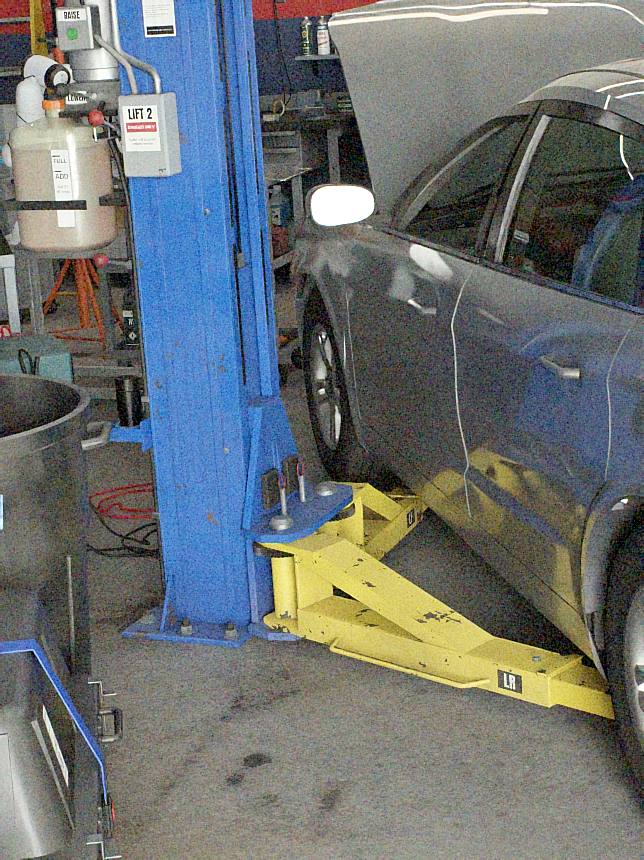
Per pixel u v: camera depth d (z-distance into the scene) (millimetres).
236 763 4012
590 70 4283
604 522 3605
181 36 4416
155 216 4572
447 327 4462
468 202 5493
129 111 4433
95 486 6247
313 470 6266
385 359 5133
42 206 4723
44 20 10457
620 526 3655
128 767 4028
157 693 4429
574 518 3759
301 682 4438
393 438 5218
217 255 4540
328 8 9919
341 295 5571
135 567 5373
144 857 3615
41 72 6925
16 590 3349
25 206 4743
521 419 4011
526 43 6030
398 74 5915
